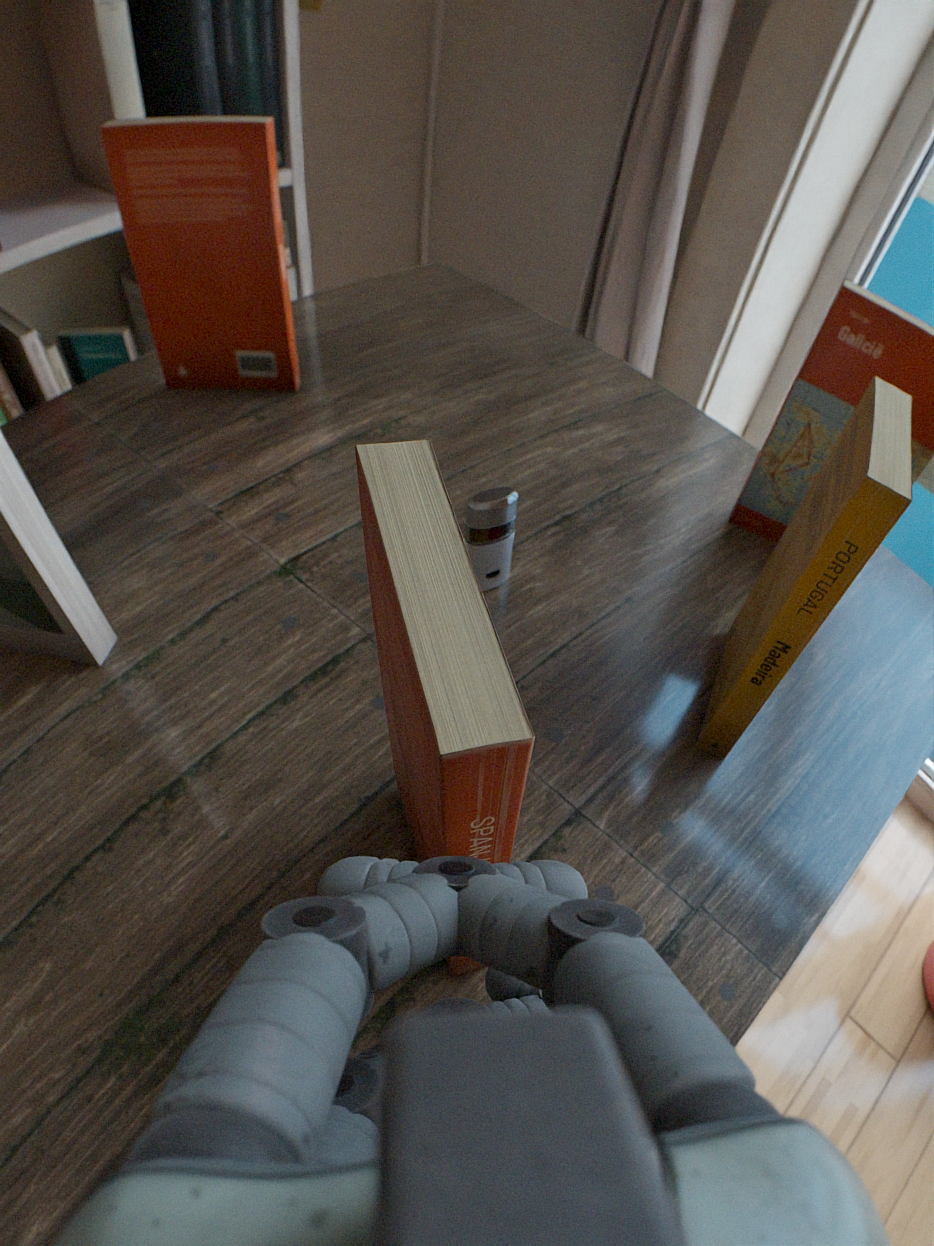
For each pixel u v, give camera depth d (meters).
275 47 0.323
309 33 0.406
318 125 0.531
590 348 0.521
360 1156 0.104
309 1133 0.067
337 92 0.502
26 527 0.218
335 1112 0.107
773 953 0.373
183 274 0.298
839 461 0.268
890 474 0.216
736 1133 0.060
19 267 0.417
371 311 0.465
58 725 0.294
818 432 0.387
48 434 0.340
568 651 0.396
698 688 0.416
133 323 0.584
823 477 0.292
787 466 0.419
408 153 0.652
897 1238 1.106
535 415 0.465
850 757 0.436
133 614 0.324
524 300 0.827
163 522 0.346
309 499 0.380
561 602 0.407
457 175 0.681
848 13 0.322
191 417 0.377
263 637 0.343
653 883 0.365
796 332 0.797
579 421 0.476
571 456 0.458
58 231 0.343
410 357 0.454
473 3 0.439
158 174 0.229
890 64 0.398
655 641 0.418
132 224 0.254
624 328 0.715
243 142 0.226
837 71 0.386
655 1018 0.085
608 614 0.414
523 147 0.608
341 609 0.362
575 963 0.101
